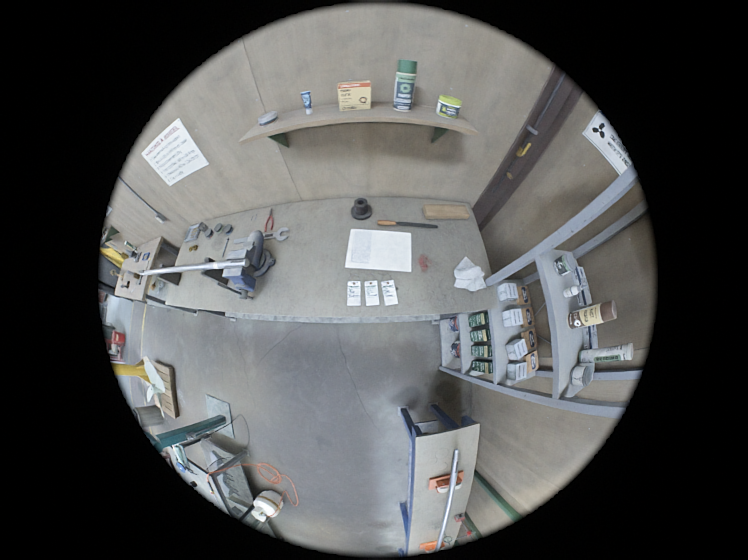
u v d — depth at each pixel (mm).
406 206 1035
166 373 1115
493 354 766
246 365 1453
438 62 304
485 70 284
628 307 220
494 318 814
